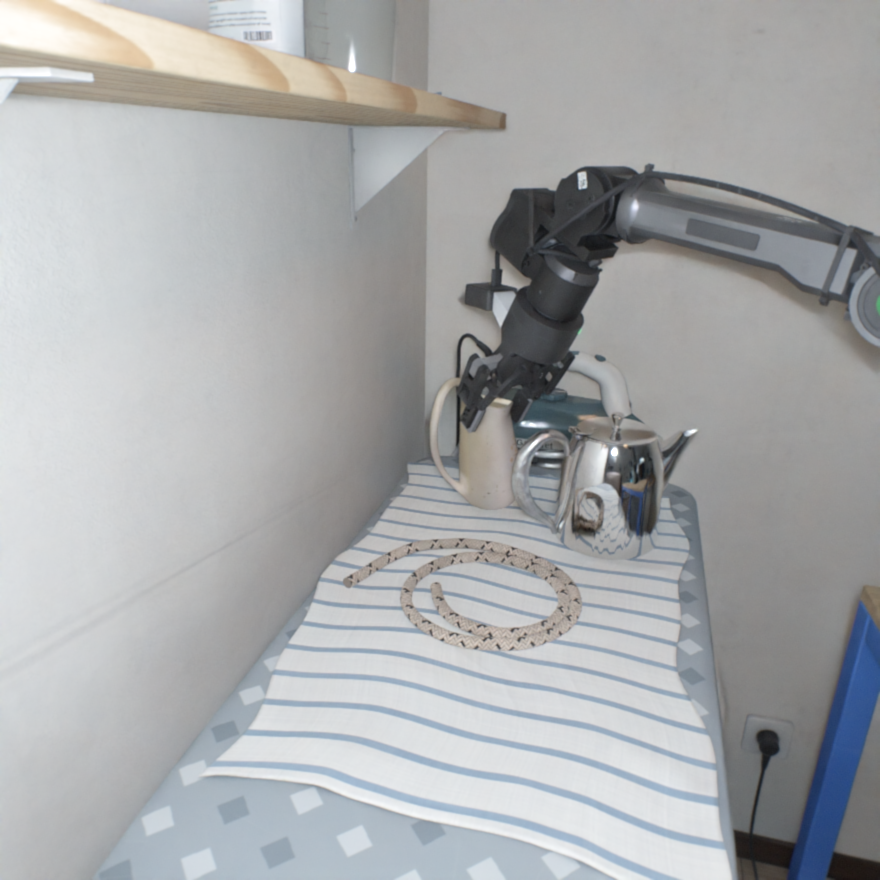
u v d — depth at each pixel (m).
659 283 1.136
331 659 0.625
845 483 1.168
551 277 0.705
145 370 0.548
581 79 1.067
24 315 0.435
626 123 1.072
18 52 0.219
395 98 0.508
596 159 1.099
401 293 1.112
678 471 1.232
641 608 0.703
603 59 1.051
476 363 0.758
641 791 0.502
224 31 0.474
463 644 0.636
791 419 1.156
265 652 0.636
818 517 1.198
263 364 0.722
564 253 0.700
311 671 0.610
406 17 1.000
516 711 0.572
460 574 0.753
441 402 0.830
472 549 0.801
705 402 1.181
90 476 0.504
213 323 0.629
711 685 0.608
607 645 0.650
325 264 0.836
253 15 0.462
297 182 0.748
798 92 1.004
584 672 0.616
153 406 0.562
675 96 1.044
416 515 0.874
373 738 0.542
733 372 1.154
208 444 0.643
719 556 1.265
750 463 1.196
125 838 0.463
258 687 0.592
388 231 1.026
